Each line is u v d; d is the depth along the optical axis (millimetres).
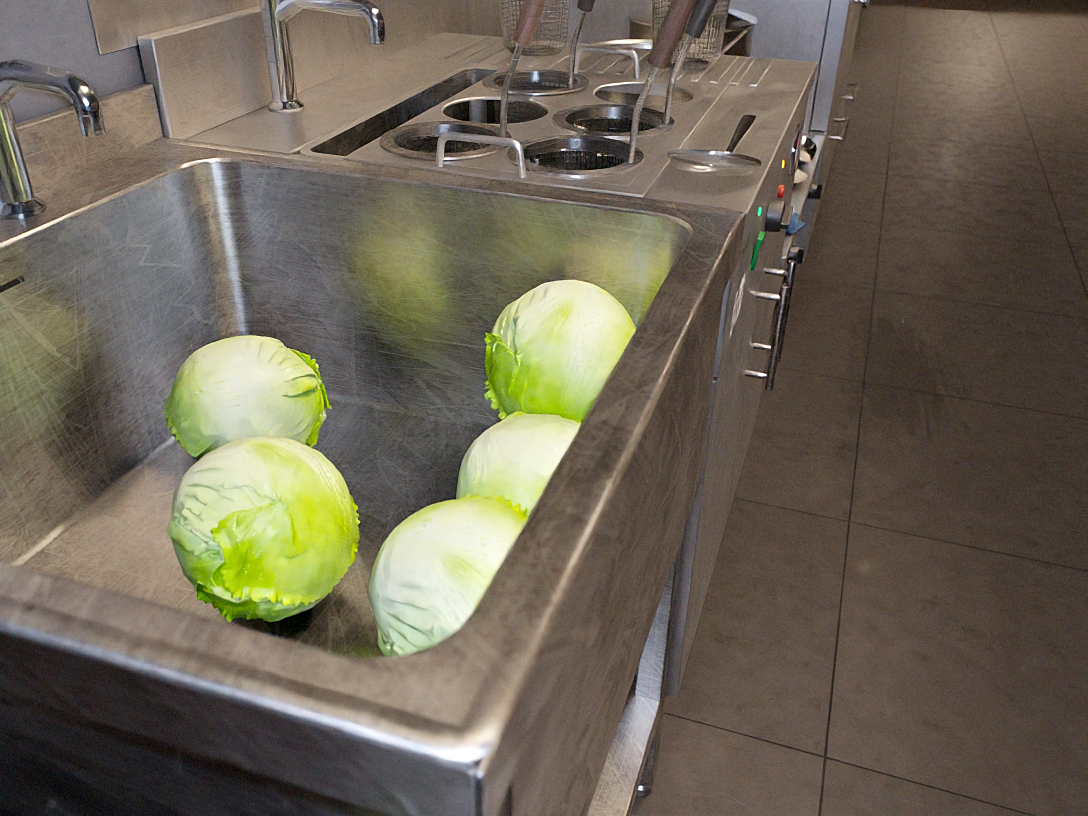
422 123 1210
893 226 3356
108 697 443
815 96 2483
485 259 1022
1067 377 2439
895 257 3112
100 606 457
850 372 2445
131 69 1088
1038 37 6460
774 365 1404
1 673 464
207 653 432
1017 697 1534
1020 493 2007
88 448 972
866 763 1420
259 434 934
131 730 451
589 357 888
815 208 2757
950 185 3753
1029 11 7382
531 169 1059
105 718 453
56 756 577
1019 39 6394
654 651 1216
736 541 1856
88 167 1028
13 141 873
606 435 592
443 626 687
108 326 973
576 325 894
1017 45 6216
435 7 1728
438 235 1028
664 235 942
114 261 968
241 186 1080
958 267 3047
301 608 806
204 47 1160
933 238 3262
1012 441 2178
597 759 704
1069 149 4195
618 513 567
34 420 902
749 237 1076
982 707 1515
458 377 1103
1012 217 3449
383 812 416
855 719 1490
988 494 2002
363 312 1105
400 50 1633
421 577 697
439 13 1747
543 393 900
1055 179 3831
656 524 782
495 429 858
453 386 1111
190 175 1055
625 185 1024
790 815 1343
